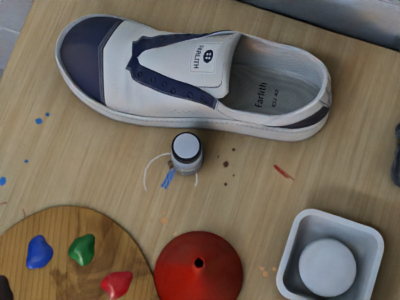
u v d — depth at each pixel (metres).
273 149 0.925
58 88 0.941
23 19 1.336
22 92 0.940
